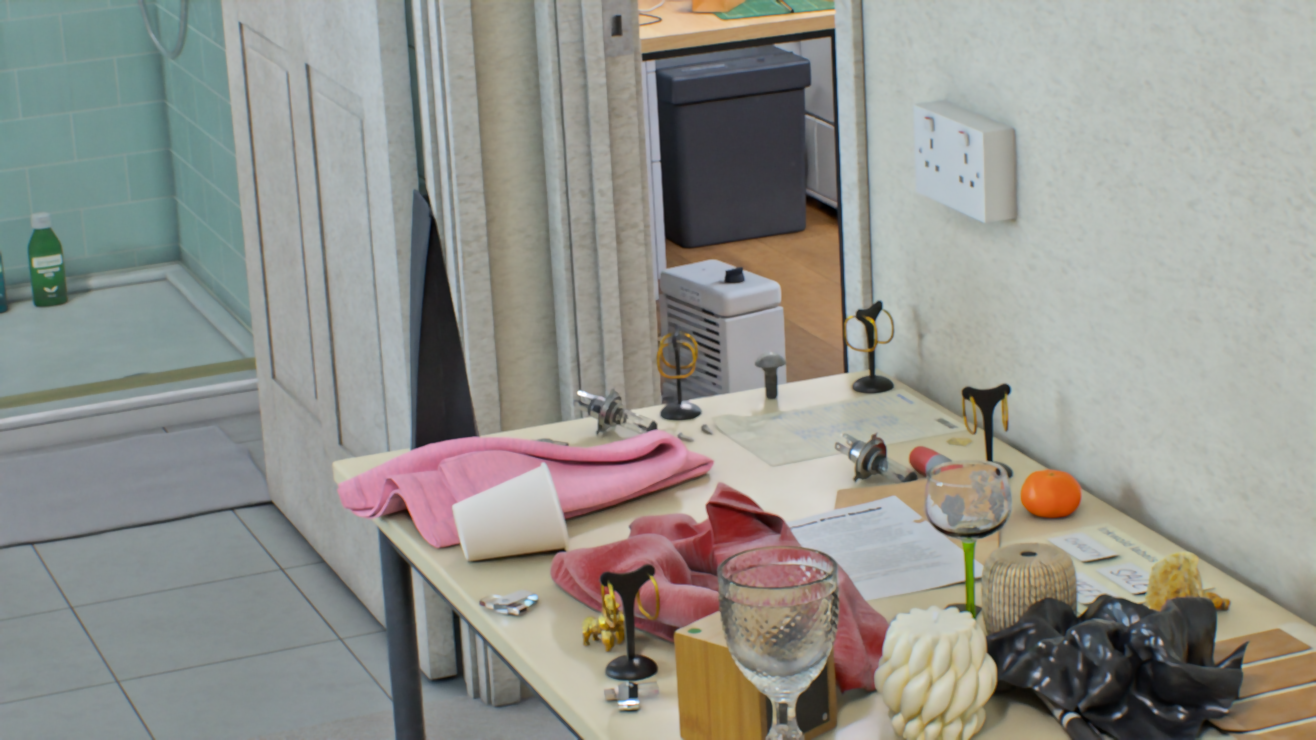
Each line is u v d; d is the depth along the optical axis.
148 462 5.456
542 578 2.734
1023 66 2.898
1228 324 2.625
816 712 2.377
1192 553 2.560
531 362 4.268
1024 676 2.387
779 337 5.481
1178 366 2.715
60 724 4.391
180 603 4.817
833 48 5.282
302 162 4.675
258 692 4.463
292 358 4.939
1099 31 2.753
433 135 4.168
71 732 4.362
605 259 4.192
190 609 4.790
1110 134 2.764
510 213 4.202
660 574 2.588
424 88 4.154
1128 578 2.652
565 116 4.132
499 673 4.353
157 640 4.675
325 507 4.880
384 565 3.062
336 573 4.881
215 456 5.468
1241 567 2.668
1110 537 2.750
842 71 3.245
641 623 2.602
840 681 2.430
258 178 4.982
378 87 4.222
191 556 5.015
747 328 5.441
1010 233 2.975
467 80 4.118
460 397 2.944
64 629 4.739
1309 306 2.503
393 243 4.274
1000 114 2.956
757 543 2.637
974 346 3.087
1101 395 2.855
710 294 5.441
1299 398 2.539
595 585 2.621
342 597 4.804
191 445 5.541
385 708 4.383
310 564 4.950
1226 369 2.640
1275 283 2.546
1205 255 2.643
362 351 4.527
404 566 3.062
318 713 4.379
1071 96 2.820
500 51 4.139
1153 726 2.347
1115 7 2.720
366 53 4.252
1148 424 2.781
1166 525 2.779
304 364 4.870
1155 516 2.796
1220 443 2.668
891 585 2.667
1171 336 2.718
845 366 5.445
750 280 5.478
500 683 4.357
